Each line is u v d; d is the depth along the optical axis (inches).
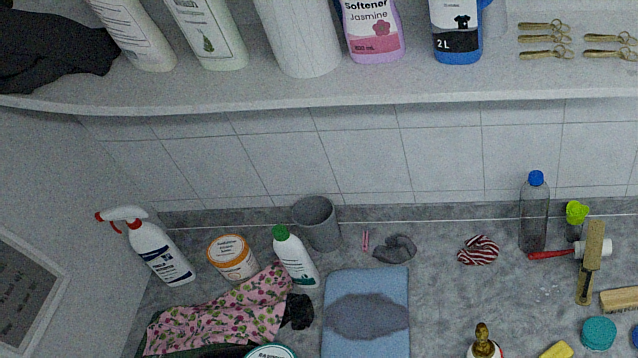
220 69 36.27
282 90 35.18
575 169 53.32
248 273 52.95
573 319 51.84
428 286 54.15
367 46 35.14
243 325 49.50
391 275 53.10
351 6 32.91
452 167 52.65
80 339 45.67
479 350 44.99
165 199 55.24
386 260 55.25
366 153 50.89
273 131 48.30
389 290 52.72
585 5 39.20
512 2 38.90
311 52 34.24
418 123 48.05
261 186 54.22
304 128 48.15
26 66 35.02
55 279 42.55
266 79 35.86
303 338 51.22
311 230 52.80
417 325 51.78
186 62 37.13
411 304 53.05
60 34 36.50
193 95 35.19
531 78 35.29
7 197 40.41
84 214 46.58
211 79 36.05
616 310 51.70
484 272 54.95
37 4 39.42
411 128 48.51
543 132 49.28
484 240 55.24
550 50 36.31
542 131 49.18
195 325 49.74
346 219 58.15
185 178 52.81
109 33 34.86
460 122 48.07
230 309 50.02
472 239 56.22
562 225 58.00
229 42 34.75
